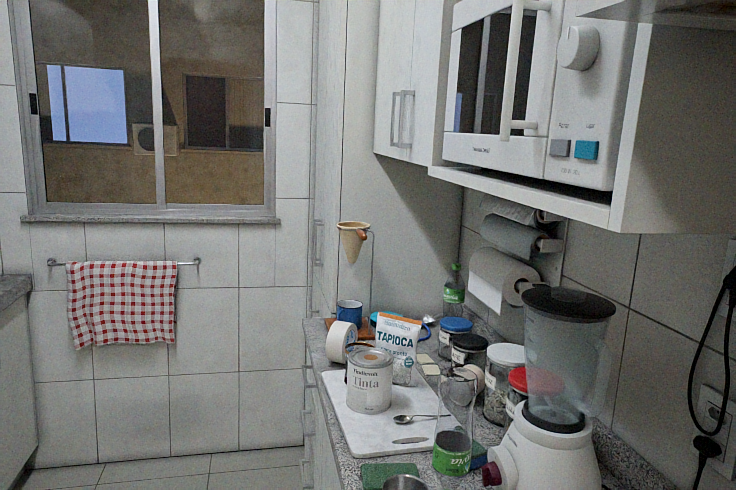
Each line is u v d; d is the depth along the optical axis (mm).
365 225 1716
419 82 1287
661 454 984
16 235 2174
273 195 2401
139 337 2291
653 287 1000
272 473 2426
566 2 581
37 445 2355
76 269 2176
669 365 963
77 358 2327
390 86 1556
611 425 1118
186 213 2340
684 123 471
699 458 868
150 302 2283
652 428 1004
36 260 2209
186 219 2271
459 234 1913
